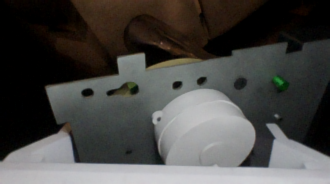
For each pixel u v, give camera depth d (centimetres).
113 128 11.3
